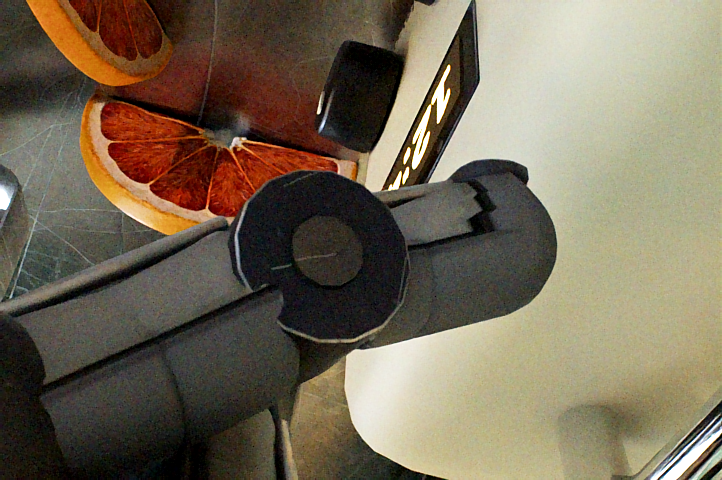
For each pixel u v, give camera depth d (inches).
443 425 7.07
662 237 5.70
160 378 2.91
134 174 11.57
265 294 3.13
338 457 17.59
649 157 5.32
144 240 14.25
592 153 5.41
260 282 3.16
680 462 5.19
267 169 12.38
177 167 11.90
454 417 6.98
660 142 5.24
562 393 6.72
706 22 4.76
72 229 14.20
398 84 9.36
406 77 9.03
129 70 10.70
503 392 6.75
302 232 3.27
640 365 6.47
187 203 11.47
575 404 6.79
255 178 12.18
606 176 5.46
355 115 9.28
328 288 3.24
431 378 6.84
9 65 12.30
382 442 7.49
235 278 3.18
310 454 17.58
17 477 2.61
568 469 6.48
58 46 9.79
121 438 2.87
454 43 7.13
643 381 6.58
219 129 12.80
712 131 5.17
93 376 2.80
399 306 3.34
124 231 14.15
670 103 5.08
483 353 6.54
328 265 3.26
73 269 14.76
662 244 5.74
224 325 3.03
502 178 3.86
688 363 6.43
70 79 12.40
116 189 11.34
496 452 7.23
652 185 5.45
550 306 6.15
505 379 6.65
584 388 6.67
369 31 11.67
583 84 5.21
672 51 4.91
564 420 6.81
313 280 3.22
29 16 11.79
